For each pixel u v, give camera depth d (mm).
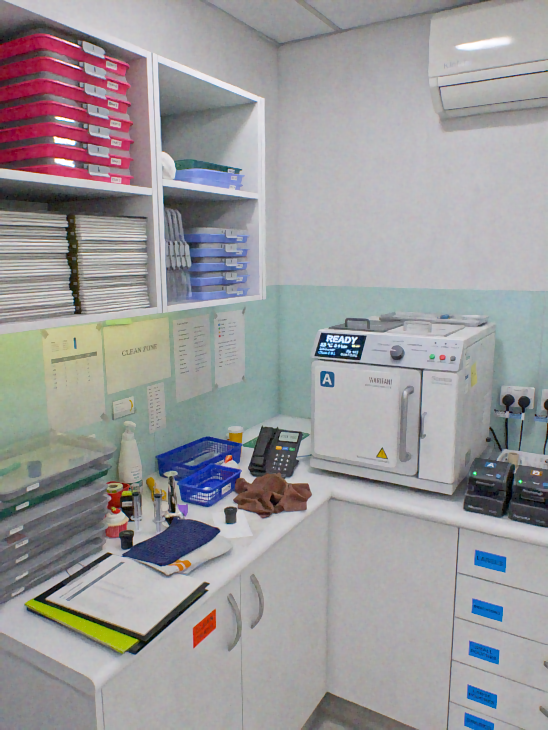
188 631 1302
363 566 1879
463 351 1718
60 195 1354
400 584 1821
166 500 1786
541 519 1601
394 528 1801
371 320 2164
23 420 1555
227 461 1948
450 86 1962
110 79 1245
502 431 2236
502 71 1862
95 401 1763
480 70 1912
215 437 2319
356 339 1875
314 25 2247
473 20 1872
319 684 1975
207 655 1376
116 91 1276
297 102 2455
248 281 1816
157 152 1365
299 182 2509
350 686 1982
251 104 1711
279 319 2665
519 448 2141
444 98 2001
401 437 1747
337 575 1936
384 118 2279
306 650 1858
